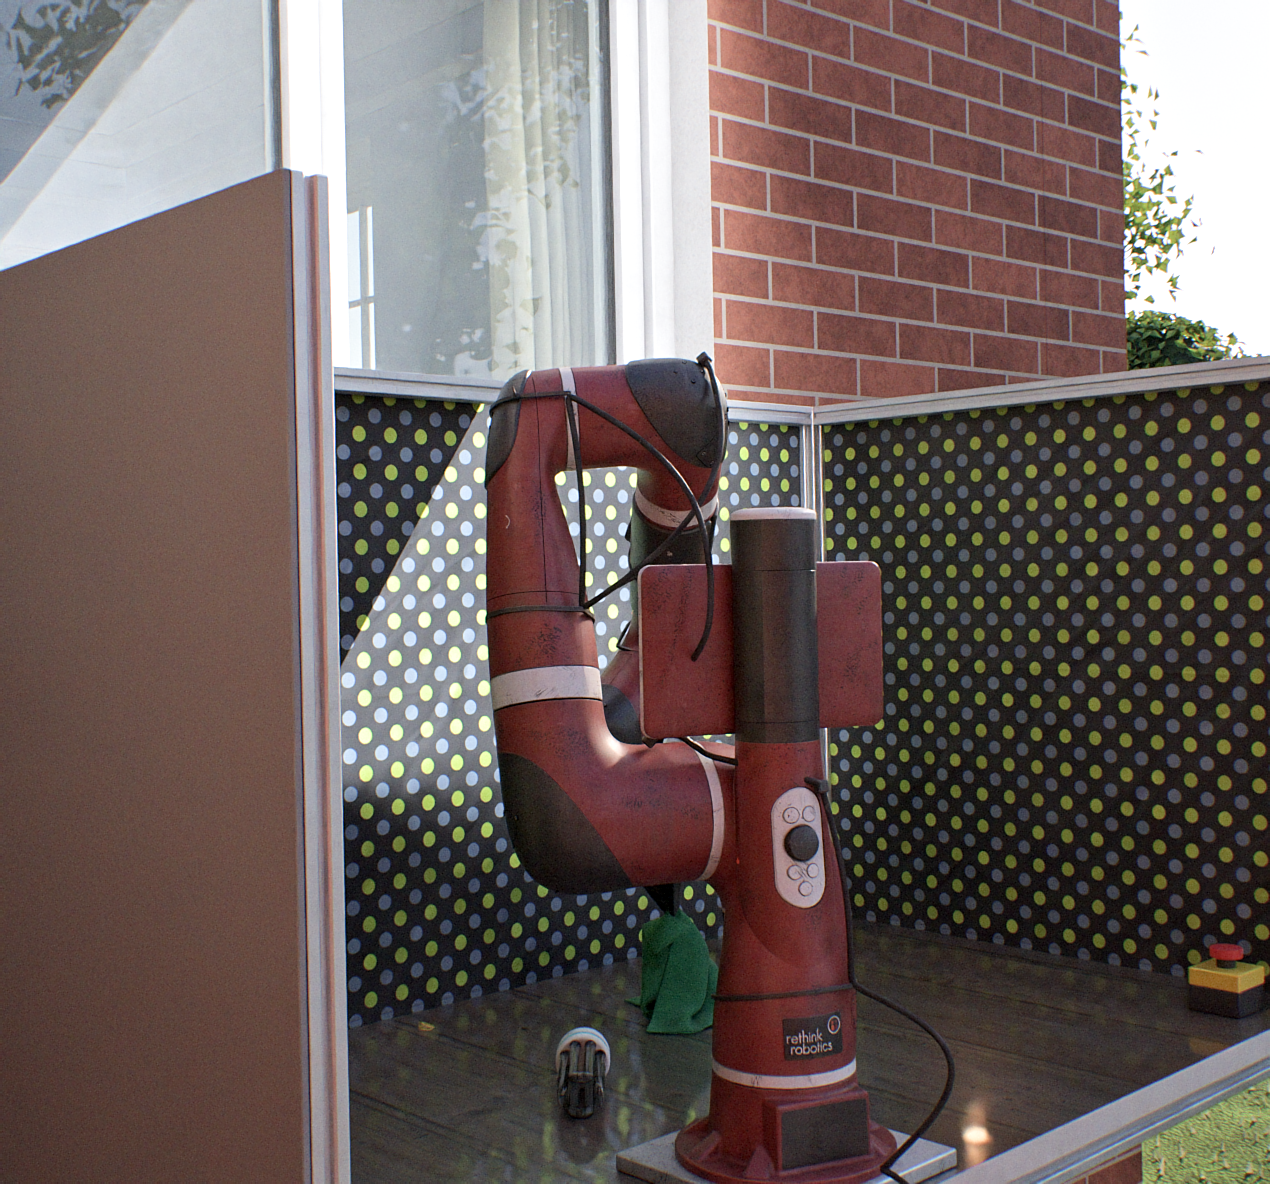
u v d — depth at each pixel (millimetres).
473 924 2174
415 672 2113
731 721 1532
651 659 1504
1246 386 2127
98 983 1233
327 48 2302
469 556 2177
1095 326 3411
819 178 2835
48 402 1279
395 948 2087
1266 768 2116
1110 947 2286
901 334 2982
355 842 2046
